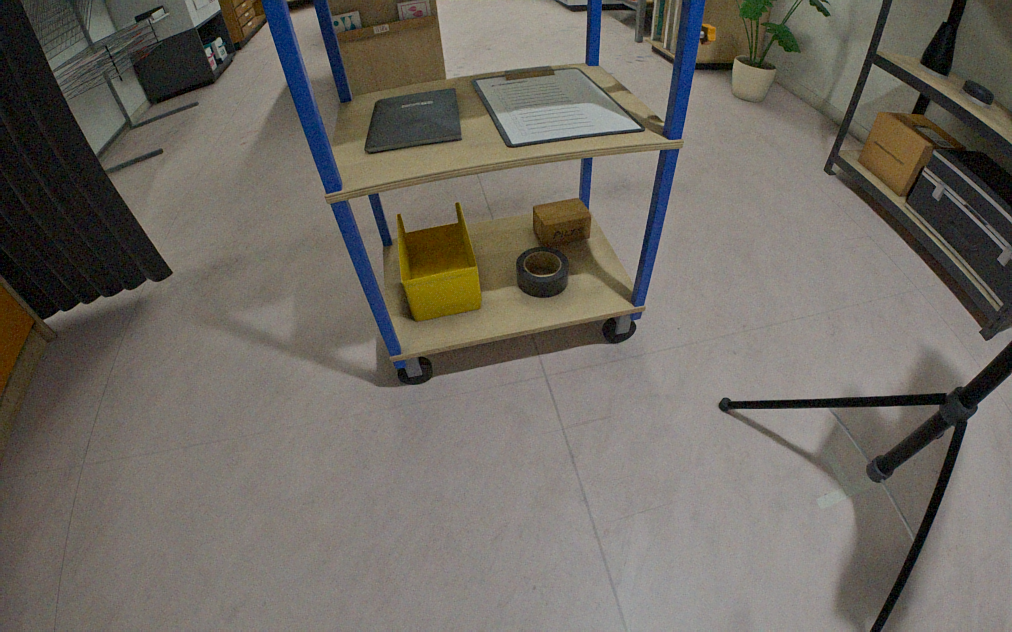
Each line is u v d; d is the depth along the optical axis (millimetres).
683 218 1371
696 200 1429
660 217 773
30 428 1020
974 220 979
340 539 833
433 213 1453
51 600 719
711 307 1137
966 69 1062
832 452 863
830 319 1088
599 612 727
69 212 1021
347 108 805
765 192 1454
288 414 1017
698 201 1426
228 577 783
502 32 2786
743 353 1042
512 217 1175
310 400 1038
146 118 2584
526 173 1569
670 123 630
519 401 1005
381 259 1329
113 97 2286
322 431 985
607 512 839
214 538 834
